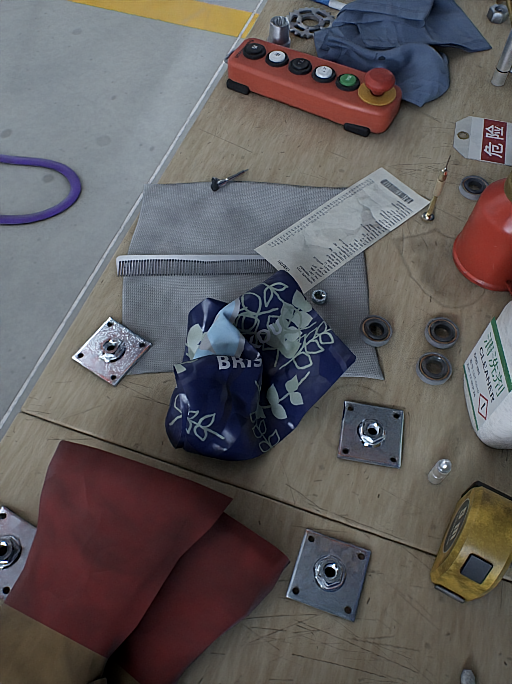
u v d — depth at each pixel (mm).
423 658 425
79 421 517
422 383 538
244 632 433
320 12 830
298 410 506
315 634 433
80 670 381
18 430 513
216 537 442
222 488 488
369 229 630
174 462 499
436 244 622
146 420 518
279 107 732
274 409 522
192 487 438
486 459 502
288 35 759
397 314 577
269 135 706
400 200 653
